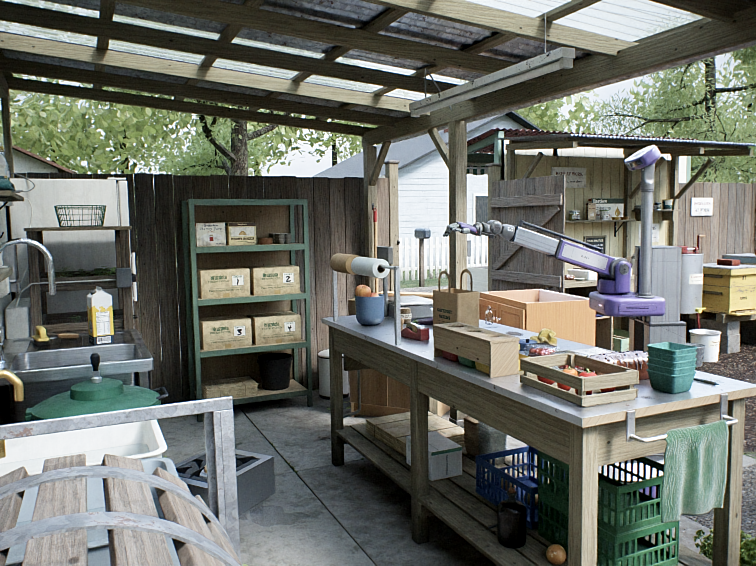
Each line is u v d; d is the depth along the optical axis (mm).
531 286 5717
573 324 4483
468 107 4029
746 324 7387
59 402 2236
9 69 3900
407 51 3105
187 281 4972
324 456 4012
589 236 6655
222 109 5000
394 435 3500
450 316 3007
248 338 4893
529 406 2060
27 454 1993
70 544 602
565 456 1976
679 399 2010
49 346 2970
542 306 4406
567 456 1967
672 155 7058
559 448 1999
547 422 2045
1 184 2474
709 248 7510
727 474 2185
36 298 3257
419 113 3343
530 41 3139
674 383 2055
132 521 669
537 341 2890
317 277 5523
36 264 3245
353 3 2758
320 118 5256
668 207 6953
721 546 2220
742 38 2364
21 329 3266
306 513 3231
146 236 4923
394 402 4623
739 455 2185
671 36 2643
